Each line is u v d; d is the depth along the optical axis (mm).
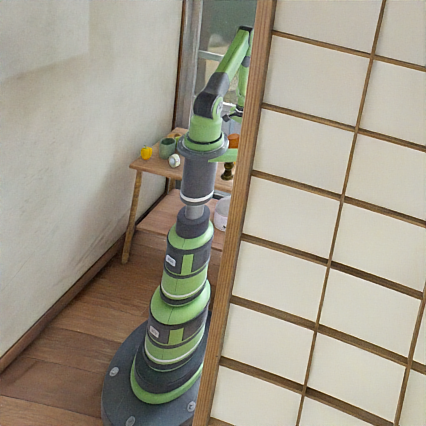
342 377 975
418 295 877
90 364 1737
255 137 855
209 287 1686
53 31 1469
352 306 929
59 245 1783
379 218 865
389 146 822
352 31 777
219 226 2161
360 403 981
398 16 754
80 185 1794
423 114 792
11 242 1554
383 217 863
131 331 1854
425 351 919
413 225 855
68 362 1738
